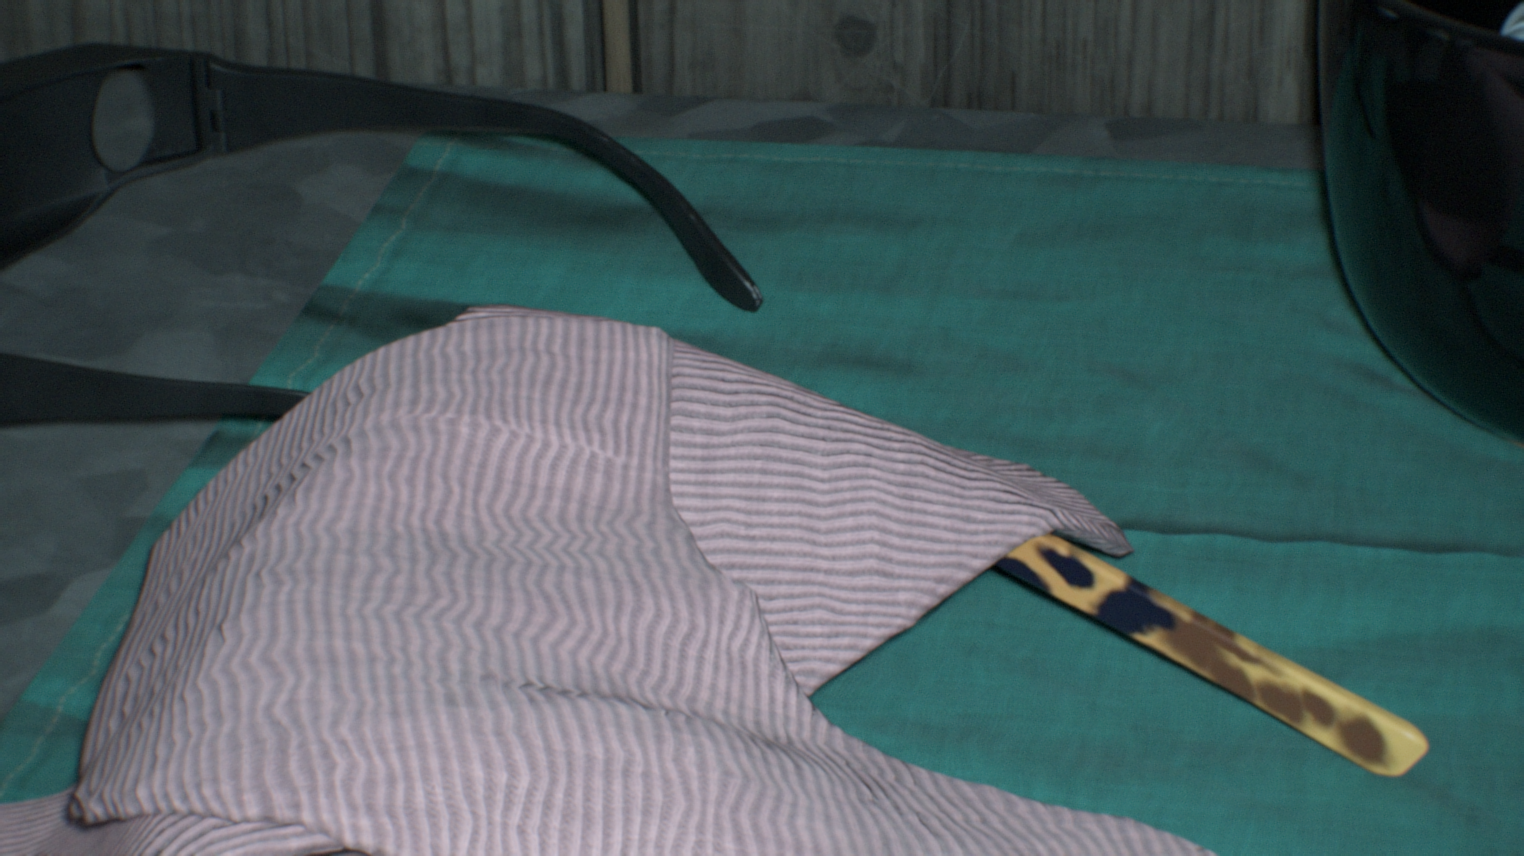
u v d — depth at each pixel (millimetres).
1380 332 686
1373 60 657
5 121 780
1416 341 673
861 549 604
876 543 605
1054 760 606
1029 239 773
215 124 784
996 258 766
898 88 842
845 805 539
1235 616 643
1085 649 635
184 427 715
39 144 787
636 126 831
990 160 808
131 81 861
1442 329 665
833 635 593
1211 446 695
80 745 618
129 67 873
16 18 873
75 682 635
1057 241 772
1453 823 587
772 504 608
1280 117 829
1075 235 774
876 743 612
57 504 690
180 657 558
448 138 826
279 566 564
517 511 594
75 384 667
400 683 532
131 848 523
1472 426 698
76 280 772
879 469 614
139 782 524
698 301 753
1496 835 584
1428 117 648
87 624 651
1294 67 824
